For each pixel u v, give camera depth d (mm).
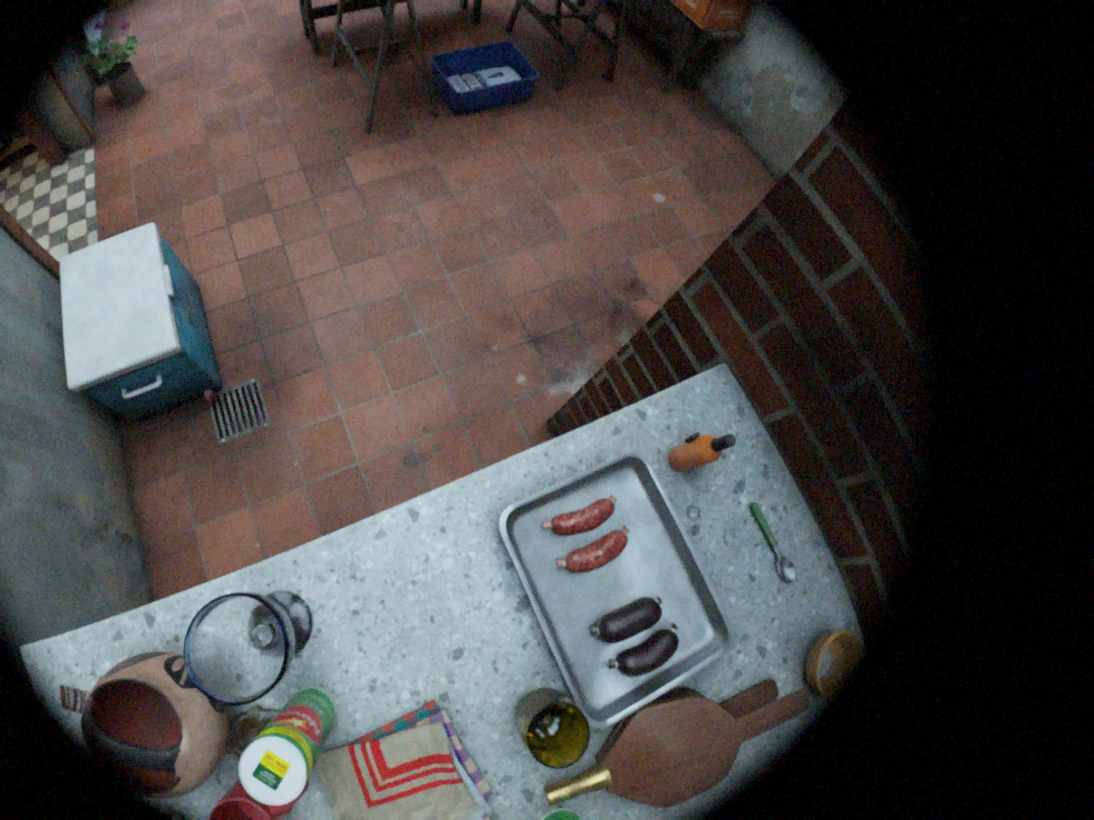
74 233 1839
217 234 1860
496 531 630
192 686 456
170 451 1527
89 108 2076
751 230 611
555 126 2198
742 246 637
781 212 555
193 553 1413
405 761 505
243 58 2304
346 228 1899
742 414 713
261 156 2030
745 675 570
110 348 1252
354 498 1506
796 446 659
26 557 885
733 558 629
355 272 1823
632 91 2354
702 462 605
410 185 2002
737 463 682
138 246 1382
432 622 584
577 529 603
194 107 2146
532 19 2564
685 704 511
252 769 369
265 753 375
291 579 593
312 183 1981
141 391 1326
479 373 1692
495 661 570
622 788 492
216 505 1473
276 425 1581
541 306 1810
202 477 1502
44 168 1981
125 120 2106
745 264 644
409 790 495
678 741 498
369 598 591
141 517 1441
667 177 2119
